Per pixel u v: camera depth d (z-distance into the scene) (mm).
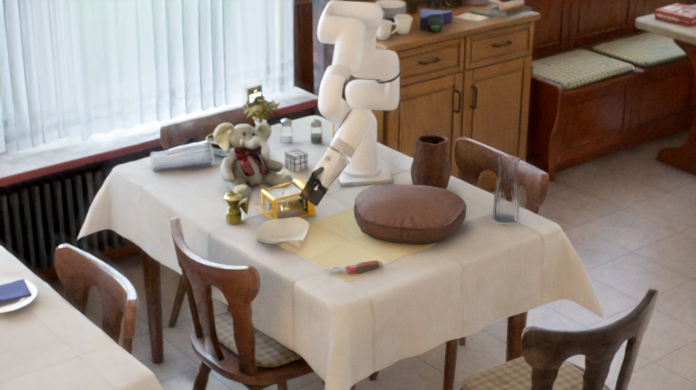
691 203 5901
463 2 5870
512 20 5608
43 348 3107
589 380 3222
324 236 3734
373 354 3449
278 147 4405
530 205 4097
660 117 6609
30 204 4778
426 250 3658
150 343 4475
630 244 5476
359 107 4039
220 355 3641
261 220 3834
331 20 3753
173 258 3992
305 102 5313
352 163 4126
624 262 5311
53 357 3069
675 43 6109
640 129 6515
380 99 4015
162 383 4377
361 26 3752
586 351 3150
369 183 4103
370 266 3517
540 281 3830
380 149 4399
